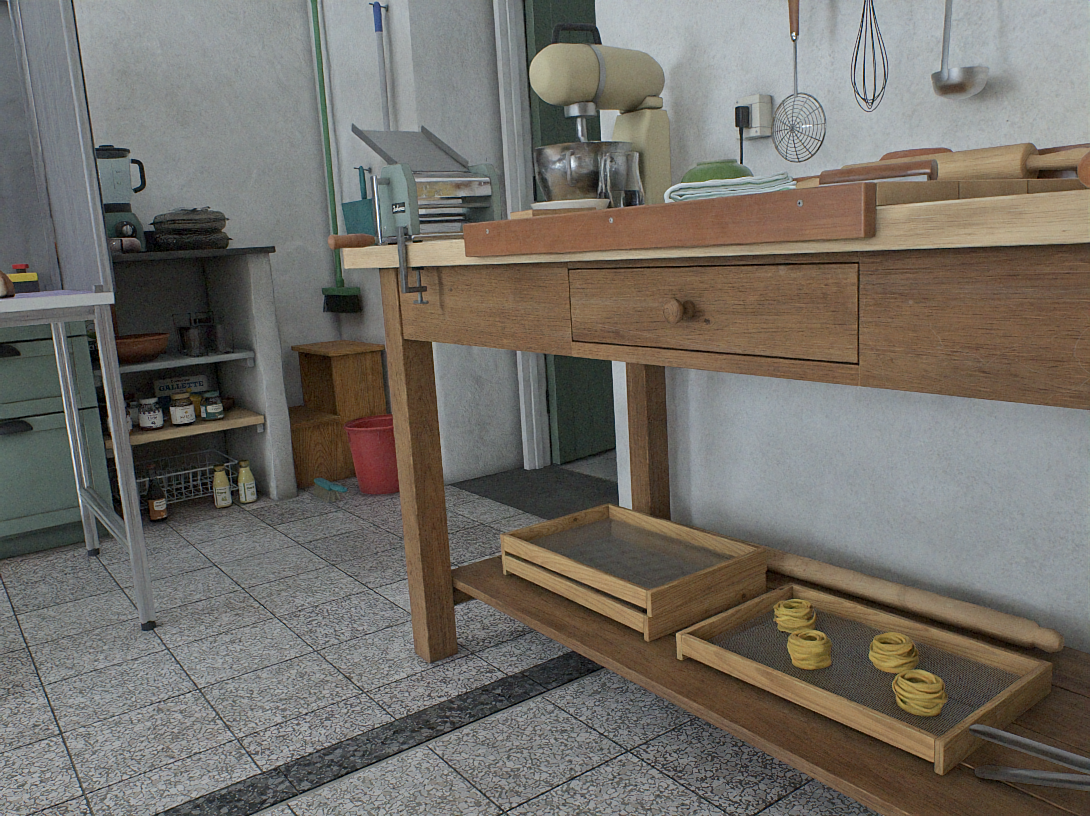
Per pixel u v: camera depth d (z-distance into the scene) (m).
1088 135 1.391
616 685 1.728
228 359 3.071
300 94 3.652
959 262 0.819
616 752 1.502
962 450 1.638
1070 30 1.389
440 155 1.704
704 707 1.300
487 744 1.550
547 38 3.221
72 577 2.533
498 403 3.382
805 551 1.973
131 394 3.241
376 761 1.521
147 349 2.948
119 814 1.415
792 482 1.973
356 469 3.233
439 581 1.854
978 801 1.052
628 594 1.549
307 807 1.404
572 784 1.421
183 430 2.990
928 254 0.842
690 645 1.424
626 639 1.536
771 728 1.234
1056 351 0.762
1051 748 1.021
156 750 1.597
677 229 0.996
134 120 3.304
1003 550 1.604
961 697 1.253
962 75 1.429
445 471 3.288
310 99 3.678
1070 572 1.515
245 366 3.159
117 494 3.409
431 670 1.837
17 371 2.660
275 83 3.588
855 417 1.814
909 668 1.320
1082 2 1.370
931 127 1.592
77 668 1.948
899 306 0.874
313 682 1.817
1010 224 0.722
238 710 1.722
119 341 2.898
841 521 1.883
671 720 1.591
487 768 1.479
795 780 1.396
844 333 0.930
